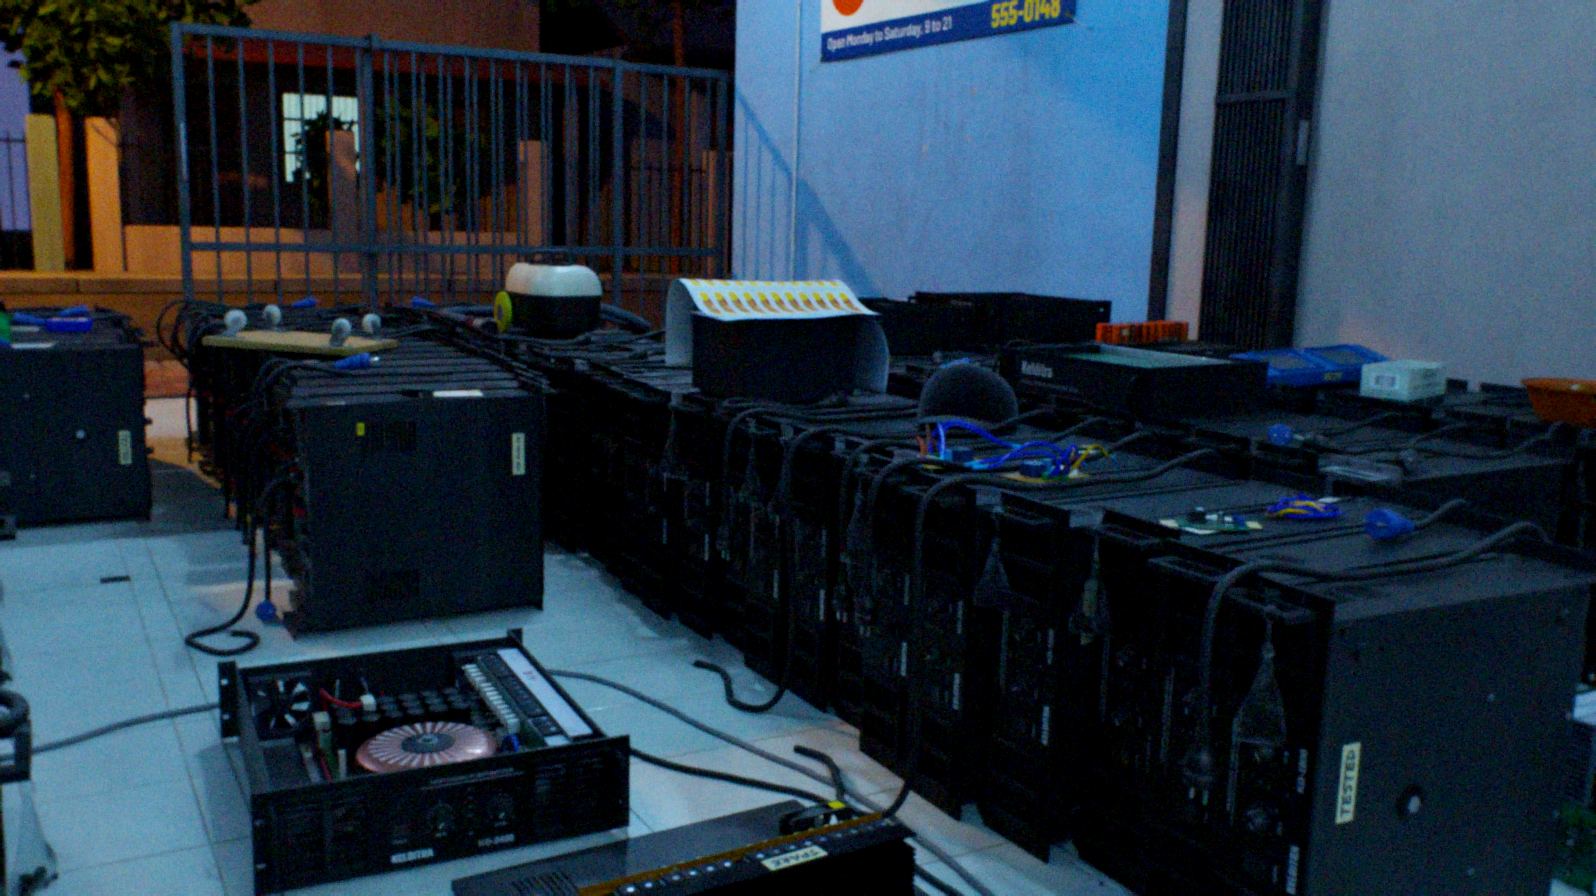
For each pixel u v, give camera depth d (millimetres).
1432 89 3668
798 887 1597
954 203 5556
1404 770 1512
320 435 2720
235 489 3691
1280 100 4006
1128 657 1786
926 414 2646
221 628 2807
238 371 3966
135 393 3680
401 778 1803
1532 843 1645
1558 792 1652
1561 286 3395
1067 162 4948
